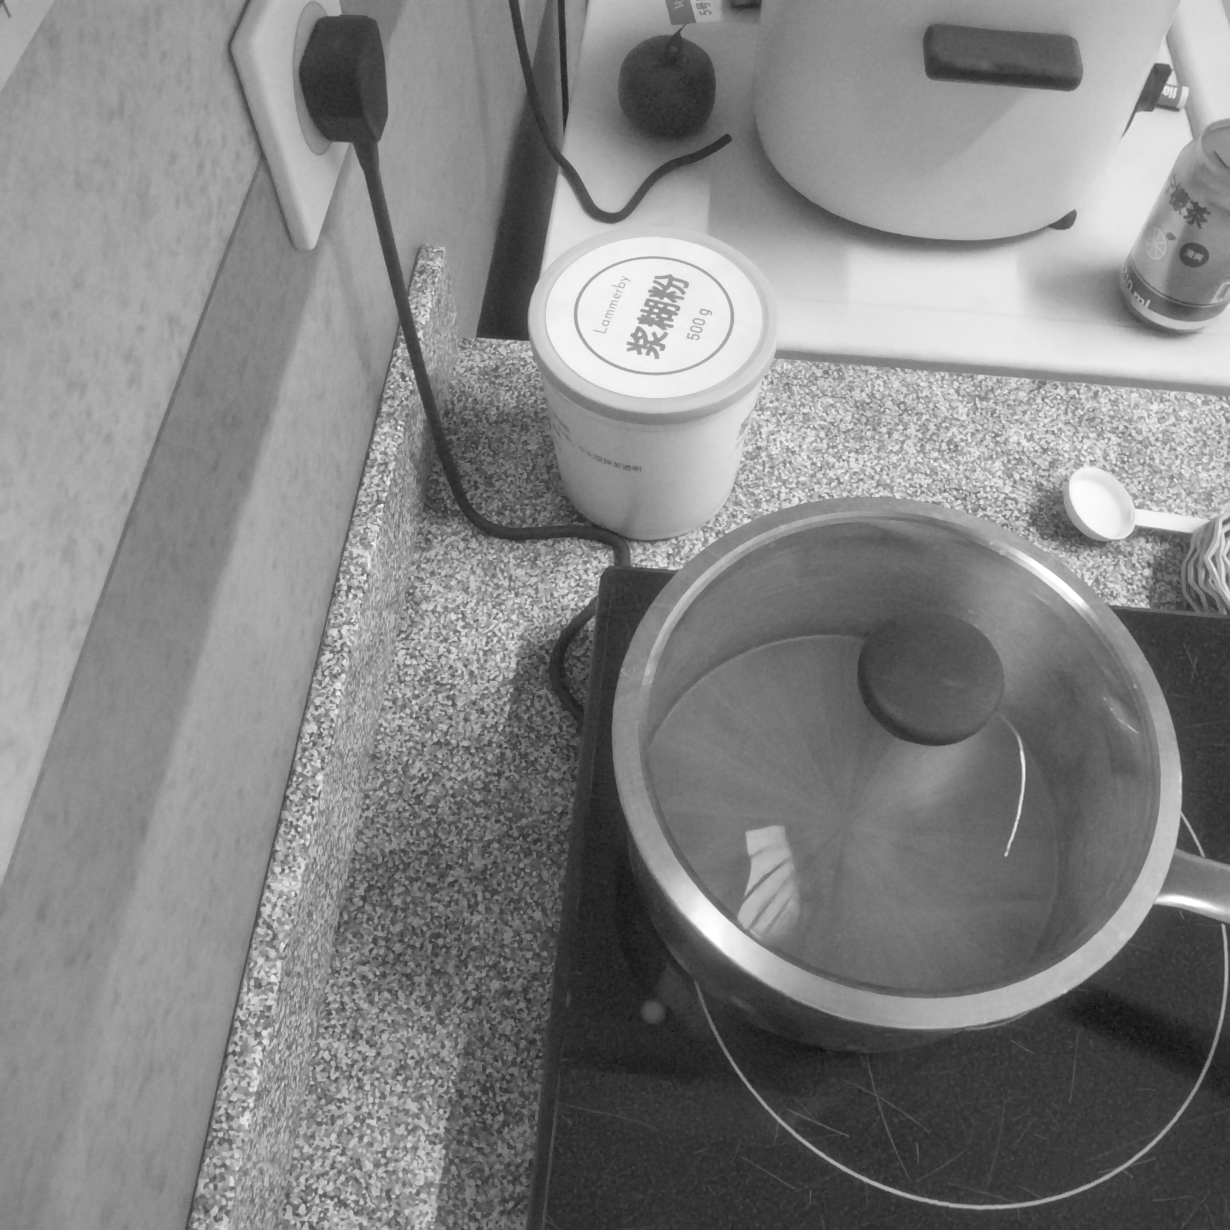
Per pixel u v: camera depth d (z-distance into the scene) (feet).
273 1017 1.326
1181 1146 1.255
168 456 1.042
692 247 1.698
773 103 2.244
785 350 2.208
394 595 1.769
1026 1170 1.246
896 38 1.908
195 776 1.164
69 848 0.914
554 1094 1.302
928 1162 1.251
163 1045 1.127
